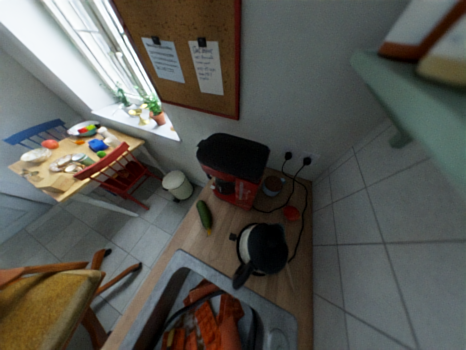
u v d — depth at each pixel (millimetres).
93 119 1341
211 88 486
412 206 229
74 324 629
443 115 82
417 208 221
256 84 422
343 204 401
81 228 1293
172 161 1370
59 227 1296
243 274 287
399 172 269
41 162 948
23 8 741
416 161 245
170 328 447
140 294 400
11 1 707
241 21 320
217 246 487
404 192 248
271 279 427
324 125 437
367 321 240
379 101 237
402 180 258
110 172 997
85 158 880
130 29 436
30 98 1102
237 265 450
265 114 494
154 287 409
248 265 300
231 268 445
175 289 484
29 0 750
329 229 427
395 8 228
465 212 171
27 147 1068
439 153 78
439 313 165
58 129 1296
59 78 939
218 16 321
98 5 654
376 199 299
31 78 1079
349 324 269
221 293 490
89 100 1106
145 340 383
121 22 423
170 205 1464
